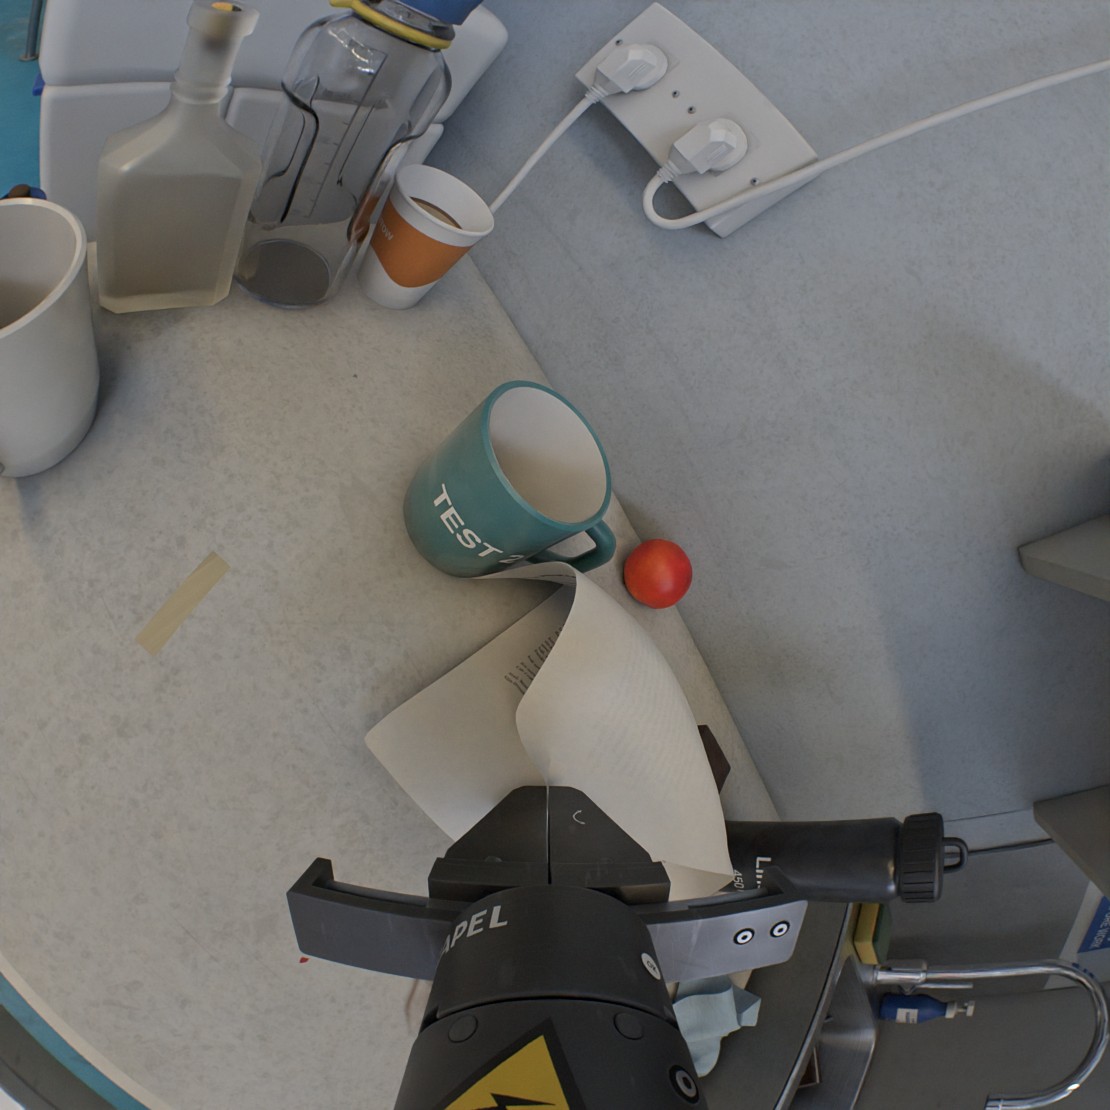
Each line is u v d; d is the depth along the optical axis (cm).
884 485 26.0
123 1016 6.4
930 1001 32.6
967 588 24.3
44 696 9.9
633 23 17.0
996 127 10.8
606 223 29.3
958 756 28.1
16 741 8.4
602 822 15.1
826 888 22.6
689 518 36.6
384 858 17.5
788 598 33.9
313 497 21.2
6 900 5.4
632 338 32.7
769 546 33.2
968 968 27.2
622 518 38.7
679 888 21.6
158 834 11.4
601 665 19.3
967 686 26.2
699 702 38.2
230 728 15.2
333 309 25.0
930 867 17.8
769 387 28.3
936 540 24.8
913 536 25.9
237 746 15.1
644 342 32.3
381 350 26.8
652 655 21.4
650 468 36.8
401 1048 13.1
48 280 9.0
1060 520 18.2
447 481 20.0
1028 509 19.7
